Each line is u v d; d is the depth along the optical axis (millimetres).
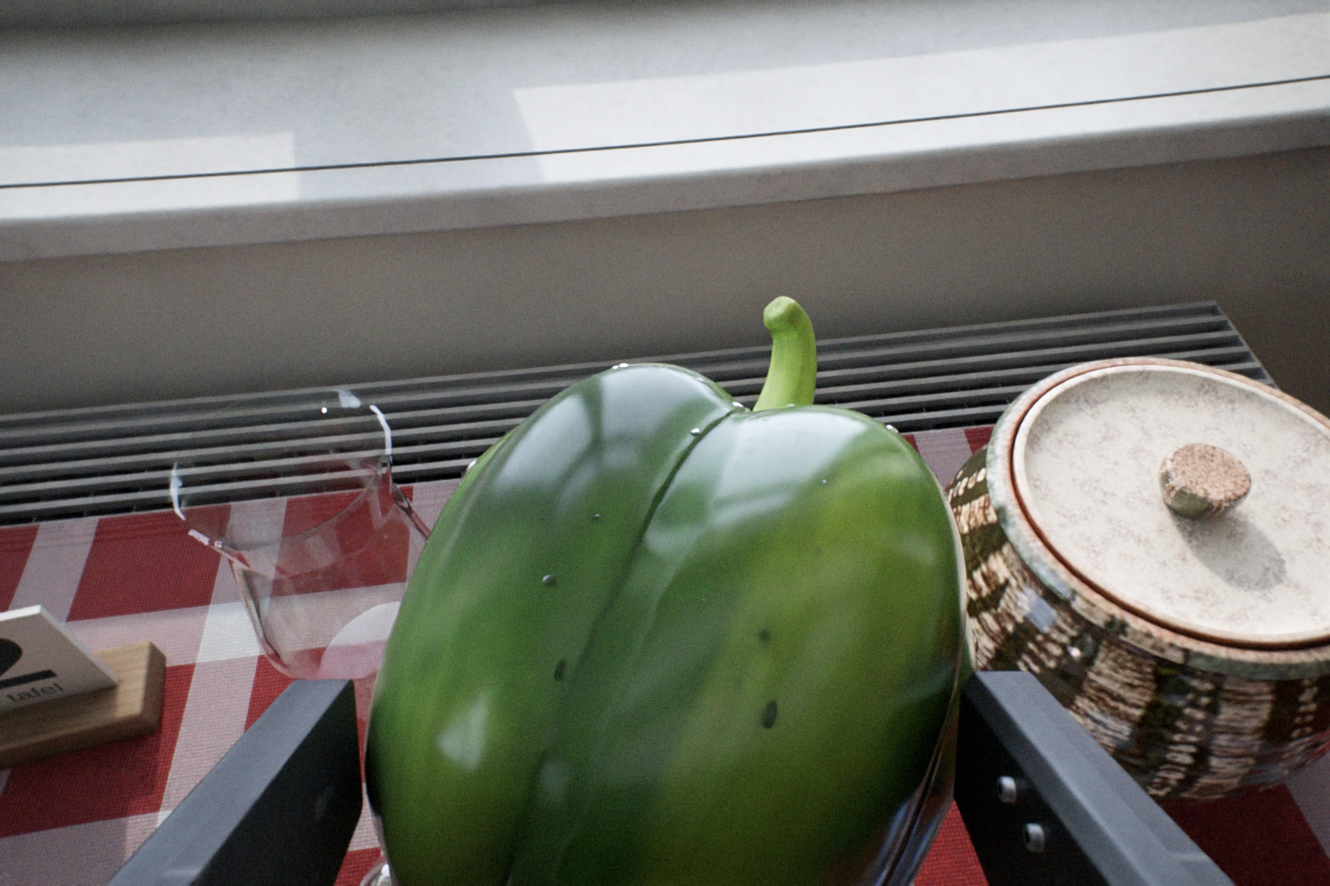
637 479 120
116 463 528
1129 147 498
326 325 566
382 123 510
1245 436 341
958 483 370
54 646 370
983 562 335
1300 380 715
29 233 464
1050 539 306
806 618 111
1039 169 502
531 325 583
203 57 553
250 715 406
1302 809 375
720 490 119
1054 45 546
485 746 108
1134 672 302
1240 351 566
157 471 568
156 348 565
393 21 578
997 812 115
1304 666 280
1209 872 86
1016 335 587
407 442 584
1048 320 586
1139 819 94
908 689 116
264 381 595
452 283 552
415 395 556
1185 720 303
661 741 104
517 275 552
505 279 554
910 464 131
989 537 336
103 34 569
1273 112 498
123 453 564
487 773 107
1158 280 618
